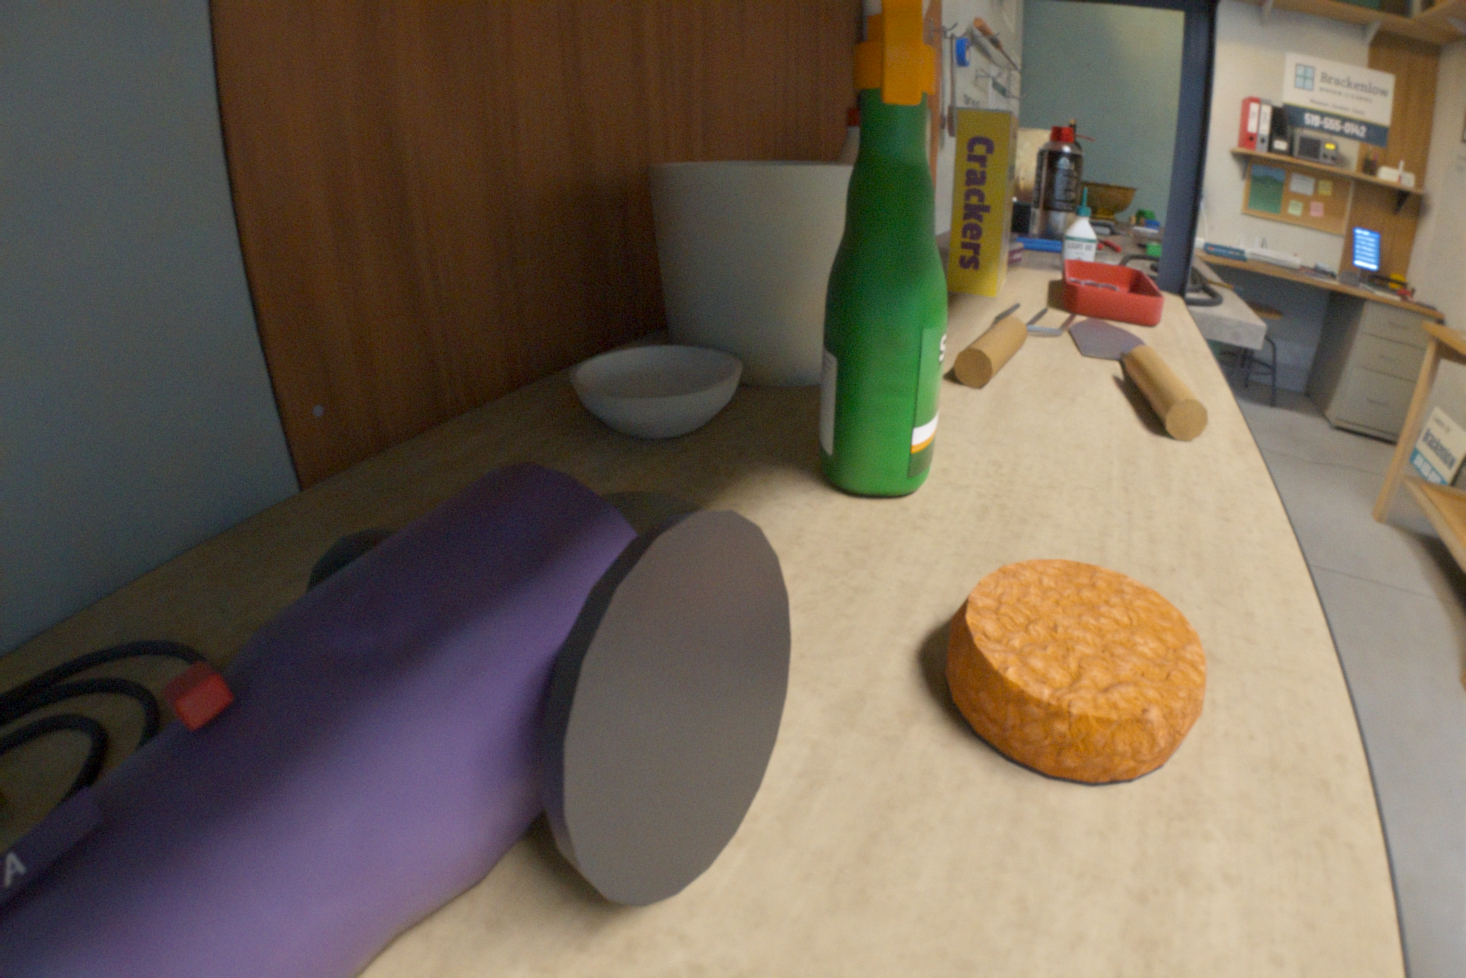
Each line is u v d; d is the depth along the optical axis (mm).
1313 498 2112
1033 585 189
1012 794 150
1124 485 290
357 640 106
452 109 335
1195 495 280
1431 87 2135
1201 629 197
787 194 346
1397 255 2622
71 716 155
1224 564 229
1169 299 709
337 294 309
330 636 105
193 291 243
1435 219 2279
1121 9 1785
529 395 408
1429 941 683
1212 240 3216
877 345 251
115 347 217
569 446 338
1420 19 1809
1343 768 138
